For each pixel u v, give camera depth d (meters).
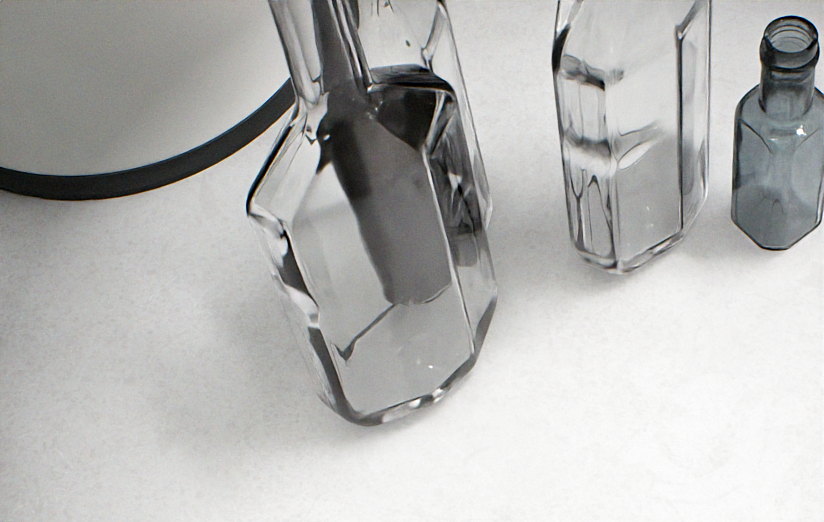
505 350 0.836
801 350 0.823
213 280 0.869
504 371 0.830
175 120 0.869
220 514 0.805
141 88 0.841
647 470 0.798
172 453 0.823
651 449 0.803
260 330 0.852
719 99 0.899
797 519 0.780
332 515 0.800
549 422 0.815
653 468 0.799
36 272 0.880
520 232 0.869
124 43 0.812
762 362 0.821
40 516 0.812
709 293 0.842
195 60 0.844
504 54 0.925
